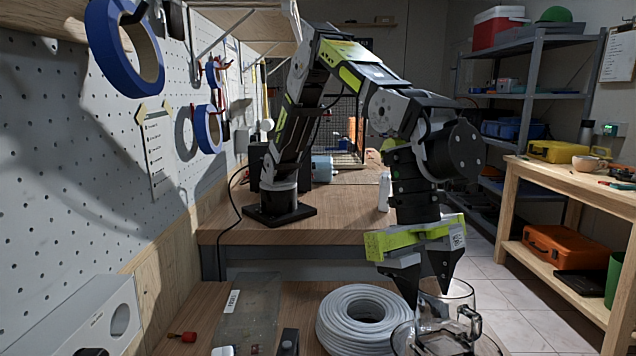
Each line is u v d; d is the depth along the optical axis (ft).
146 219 1.772
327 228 2.488
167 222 2.020
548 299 6.332
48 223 1.130
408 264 1.248
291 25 2.874
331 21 14.926
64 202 1.201
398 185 1.383
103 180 1.417
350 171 4.255
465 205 10.134
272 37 3.648
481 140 1.235
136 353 1.674
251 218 2.686
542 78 8.622
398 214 1.402
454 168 1.154
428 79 15.569
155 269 1.865
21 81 1.030
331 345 1.727
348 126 5.505
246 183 3.512
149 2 1.812
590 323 5.688
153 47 1.425
